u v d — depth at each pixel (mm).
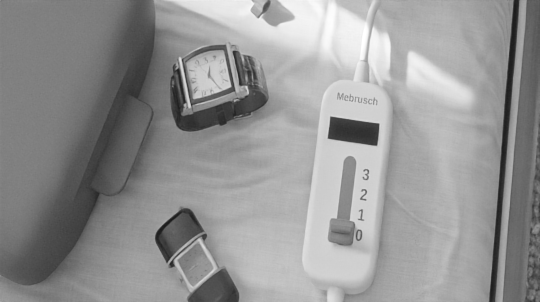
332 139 768
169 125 795
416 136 794
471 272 780
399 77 805
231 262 770
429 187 785
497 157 824
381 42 811
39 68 745
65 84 742
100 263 769
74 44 749
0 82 743
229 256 771
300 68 806
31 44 749
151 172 786
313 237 752
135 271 768
